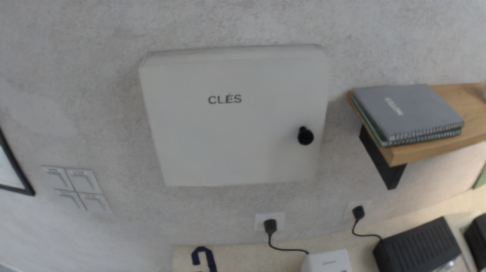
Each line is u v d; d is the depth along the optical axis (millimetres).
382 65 502
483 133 354
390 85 525
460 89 500
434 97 432
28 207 719
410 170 664
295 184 648
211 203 671
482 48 482
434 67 507
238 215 700
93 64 482
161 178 624
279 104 453
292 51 446
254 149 496
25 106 521
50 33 446
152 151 584
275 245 761
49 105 521
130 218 707
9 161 585
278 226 724
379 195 704
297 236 773
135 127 552
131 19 447
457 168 696
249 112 458
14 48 452
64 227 760
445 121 364
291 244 759
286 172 528
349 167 632
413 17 453
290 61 417
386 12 450
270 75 427
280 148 497
